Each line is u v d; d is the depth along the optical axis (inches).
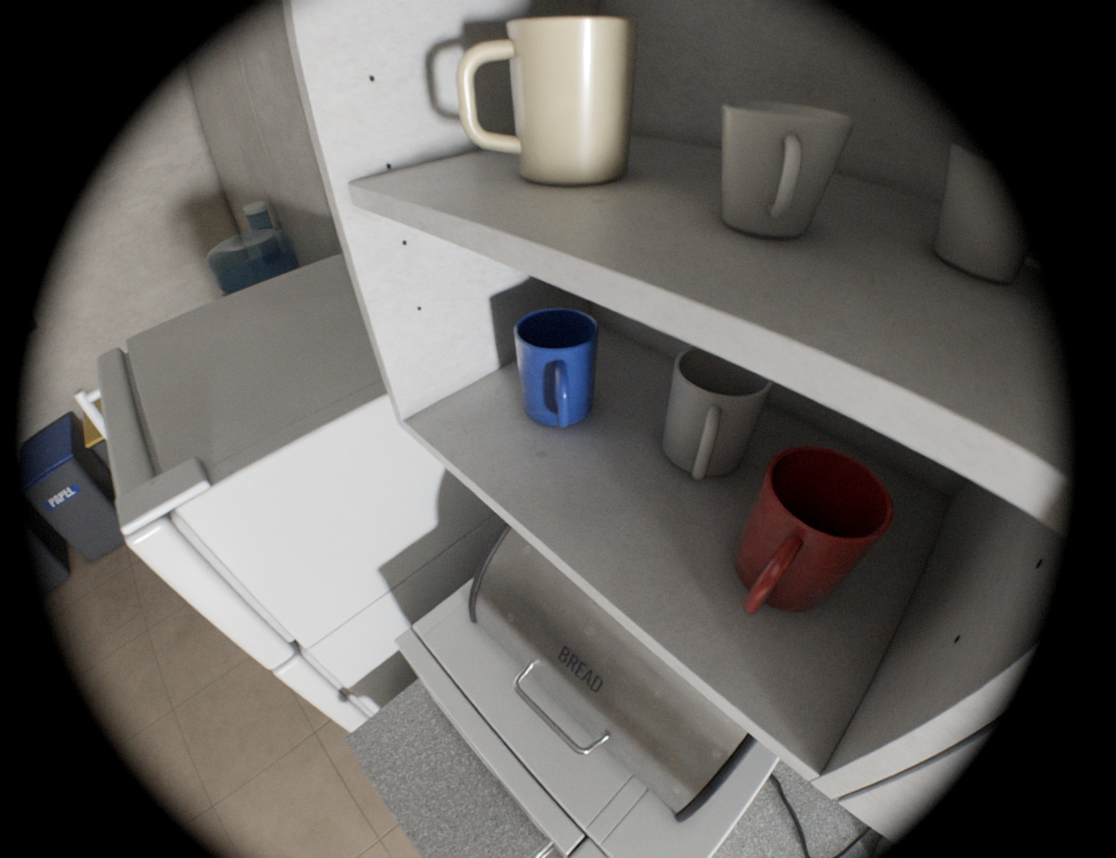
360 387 23.74
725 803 18.55
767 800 26.43
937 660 7.82
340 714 34.27
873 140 11.92
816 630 12.24
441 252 16.73
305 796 54.80
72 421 78.17
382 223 14.64
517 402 20.01
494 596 22.77
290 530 22.89
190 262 85.38
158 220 77.38
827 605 12.75
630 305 7.69
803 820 25.30
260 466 20.05
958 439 4.88
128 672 65.57
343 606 28.54
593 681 19.29
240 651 69.50
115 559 82.00
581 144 10.73
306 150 44.42
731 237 8.69
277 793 54.80
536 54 9.54
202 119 71.91
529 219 9.68
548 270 8.74
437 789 27.79
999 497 9.91
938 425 5.00
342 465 23.29
